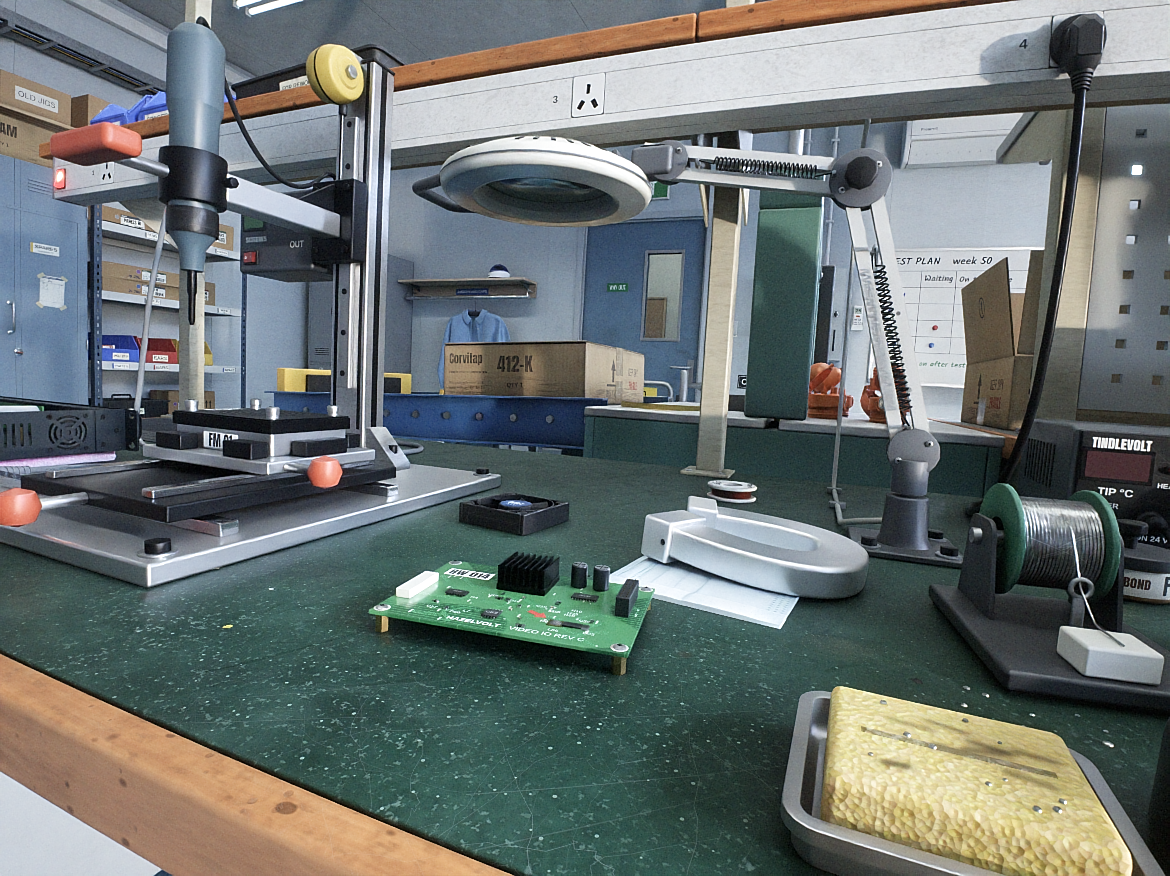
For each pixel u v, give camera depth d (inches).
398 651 8.97
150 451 16.61
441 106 23.94
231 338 165.37
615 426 35.35
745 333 153.05
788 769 5.81
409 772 6.22
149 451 16.63
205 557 11.76
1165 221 23.74
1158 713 8.02
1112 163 24.29
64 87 122.08
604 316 168.54
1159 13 15.35
